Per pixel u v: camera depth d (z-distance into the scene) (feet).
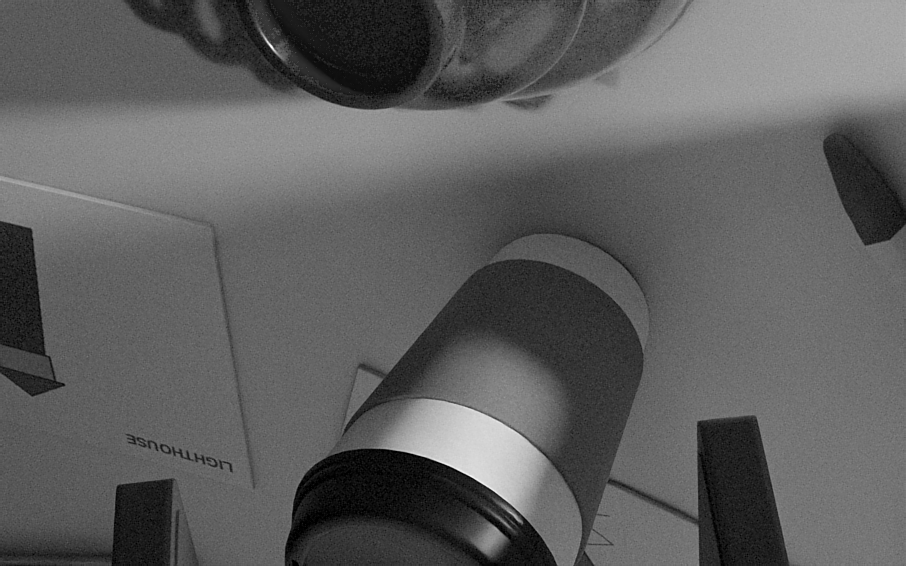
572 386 1.679
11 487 2.407
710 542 0.498
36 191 2.016
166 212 1.977
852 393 1.799
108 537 2.400
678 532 2.004
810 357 1.789
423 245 1.877
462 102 1.529
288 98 1.812
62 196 2.007
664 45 1.617
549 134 1.728
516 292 1.725
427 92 1.508
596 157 1.726
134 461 2.277
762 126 1.635
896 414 1.796
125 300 2.081
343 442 1.650
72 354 2.176
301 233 1.926
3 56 1.910
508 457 1.611
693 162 1.689
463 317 1.715
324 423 2.107
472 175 1.794
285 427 2.135
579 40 1.514
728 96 1.628
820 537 1.942
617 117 1.687
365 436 1.630
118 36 1.836
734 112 1.637
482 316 1.707
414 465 1.584
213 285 2.014
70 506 2.386
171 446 2.221
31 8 1.852
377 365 2.015
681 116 1.660
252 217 1.936
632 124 1.686
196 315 2.055
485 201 1.810
